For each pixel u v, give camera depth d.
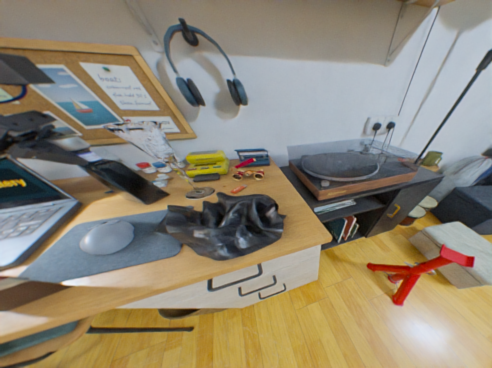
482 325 0.707
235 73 0.387
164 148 0.283
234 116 0.506
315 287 0.836
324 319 0.721
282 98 0.512
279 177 0.479
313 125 0.625
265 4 0.352
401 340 0.663
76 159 0.259
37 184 0.315
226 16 0.347
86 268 0.232
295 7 0.370
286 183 0.449
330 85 0.530
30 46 0.291
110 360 0.608
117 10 0.299
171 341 0.654
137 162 0.515
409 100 0.687
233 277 0.330
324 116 0.611
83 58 0.322
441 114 0.825
